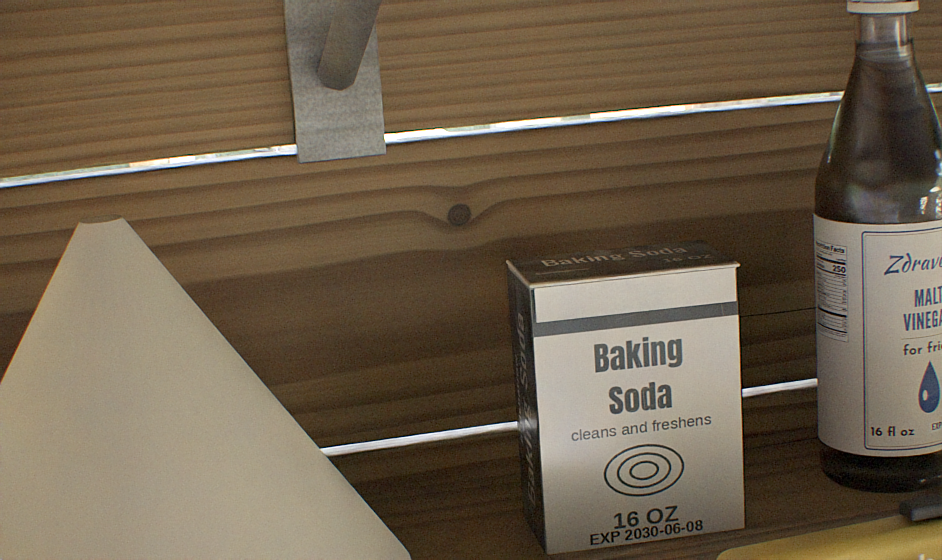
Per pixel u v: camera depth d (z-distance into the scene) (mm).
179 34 736
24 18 718
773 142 817
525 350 709
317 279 778
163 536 587
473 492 799
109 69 732
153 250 756
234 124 752
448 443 813
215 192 757
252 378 645
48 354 609
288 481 624
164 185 750
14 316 748
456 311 798
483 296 799
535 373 696
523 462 746
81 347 605
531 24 774
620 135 797
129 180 746
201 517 594
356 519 649
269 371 783
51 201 740
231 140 753
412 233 784
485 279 798
